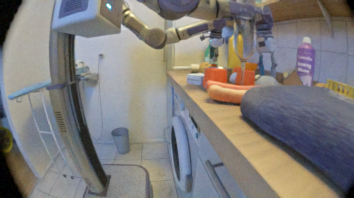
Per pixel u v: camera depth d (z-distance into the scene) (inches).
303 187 2.22
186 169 20.72
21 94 13.45
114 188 23.69
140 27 21.26
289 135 3.88
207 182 12.00
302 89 5.51
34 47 23.99
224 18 11.77
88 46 40.97
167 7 9.06
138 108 53.70
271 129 4.80
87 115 48.99
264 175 3.17
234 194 7.00
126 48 45.41
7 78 12.32
